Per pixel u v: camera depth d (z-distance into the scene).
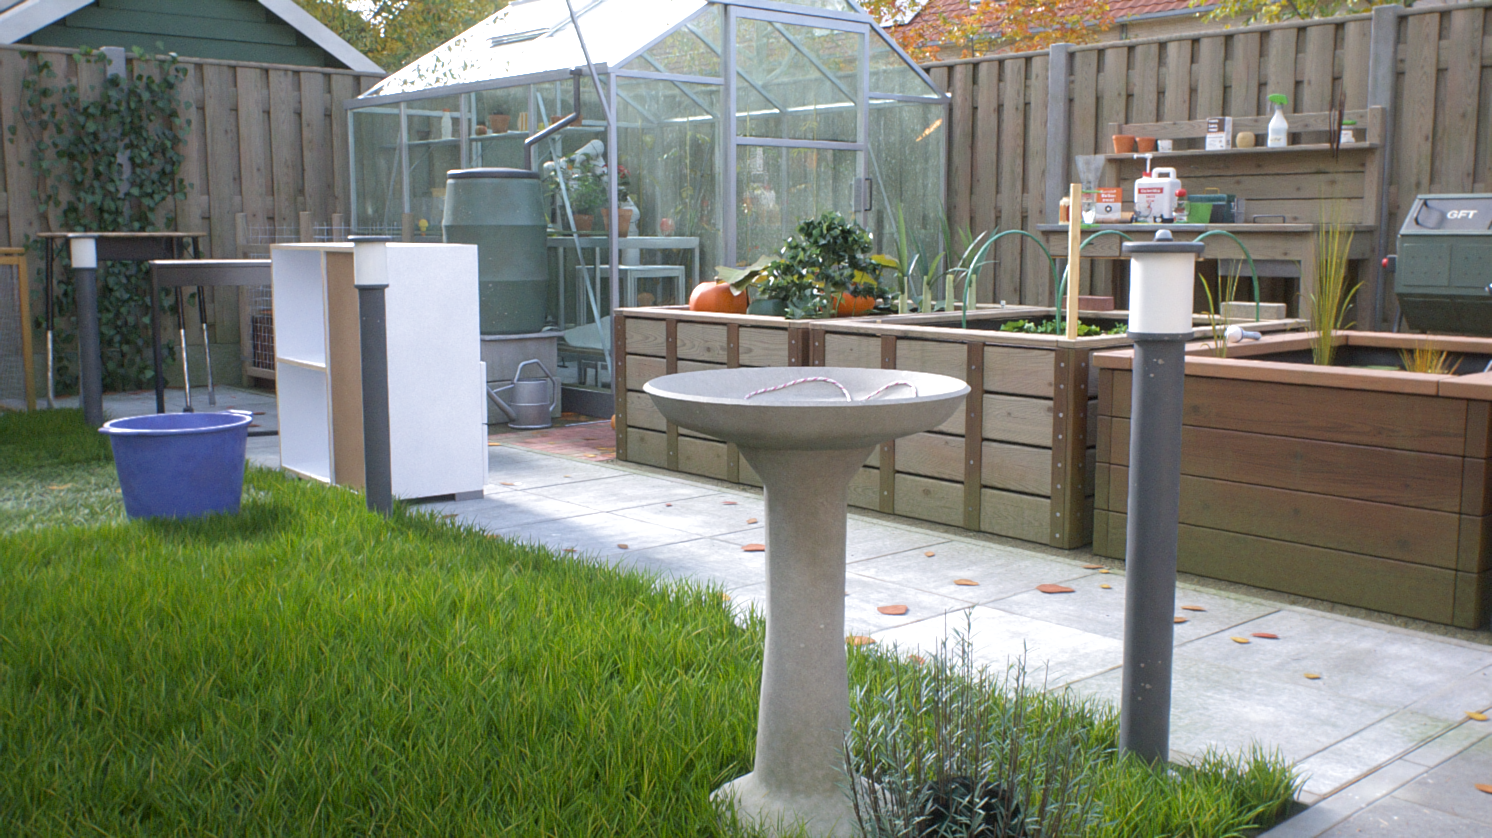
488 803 2.133
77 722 2.537
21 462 5.387
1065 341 3.881
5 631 2.864
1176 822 1.993
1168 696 2.232
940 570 3.709
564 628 2.989
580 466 5.337
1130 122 7.285
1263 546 3.505
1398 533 3.251
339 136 8.538
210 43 9.906
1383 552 3.281
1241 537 3.548
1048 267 6.926
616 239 6.538
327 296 4.620
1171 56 7.042
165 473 4.185
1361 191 6.319
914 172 8.360
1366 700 2.685
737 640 2.915
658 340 5.241
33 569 3.581
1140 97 7.192
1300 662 2.919
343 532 3.908
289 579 3.343
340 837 1.987
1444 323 5.613
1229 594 3.459
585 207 7.257
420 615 3.038
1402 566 3.251
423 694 2.523
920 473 4.334
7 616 3.072
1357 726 2.542
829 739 2.021
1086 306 5.272
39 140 7.473
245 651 2.707
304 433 5.117
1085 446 3.942
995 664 2.906
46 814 2.051
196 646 2.826
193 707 2.575
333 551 3.724
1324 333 3.567
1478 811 2.169
